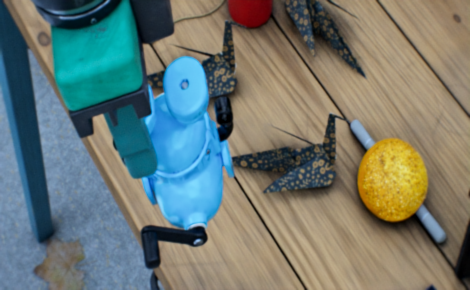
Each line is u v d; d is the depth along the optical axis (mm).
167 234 707
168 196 722
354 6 1226
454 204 1085
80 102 578
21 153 1743
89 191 1994
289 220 1068
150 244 691
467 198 1090
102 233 1947
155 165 677
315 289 1028
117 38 567
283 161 1087
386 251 1053
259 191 1085
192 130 698
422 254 1053
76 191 1993
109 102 584
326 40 1196
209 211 730
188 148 697
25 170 1776
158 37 615
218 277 1031
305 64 1182
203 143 708
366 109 1147
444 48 1197
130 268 1910
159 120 698
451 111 1149
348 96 1155
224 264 1039
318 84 1163
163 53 1178
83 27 574
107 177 1097
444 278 1039
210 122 722
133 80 574
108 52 564
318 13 1183
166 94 675
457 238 1064
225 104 710
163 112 699
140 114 596
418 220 1077
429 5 1231
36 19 1198
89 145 1118
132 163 669
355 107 1147
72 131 2067
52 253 1918
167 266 1035
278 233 1060
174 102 671
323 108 1145
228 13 1213
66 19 569
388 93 1159
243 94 1152
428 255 1052
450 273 1042
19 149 1739
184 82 677
